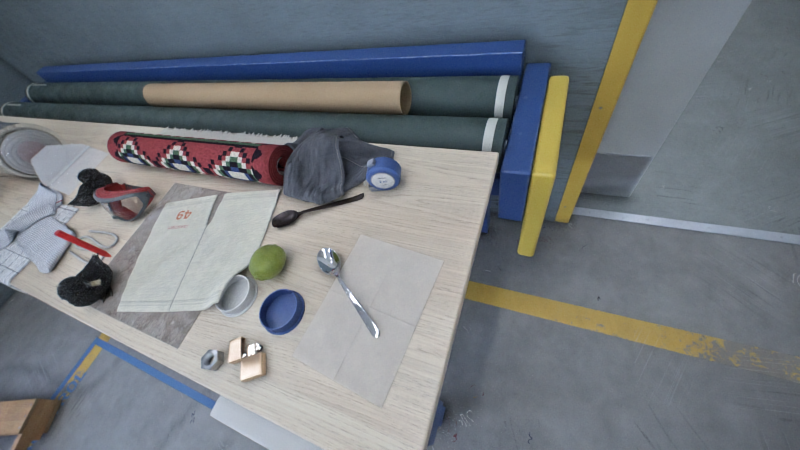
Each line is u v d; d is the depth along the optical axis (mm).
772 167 1264
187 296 614
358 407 441
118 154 875
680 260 1167
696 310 1073
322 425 440
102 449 1331
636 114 1024
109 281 680
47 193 935
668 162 1386
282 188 721
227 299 592
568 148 1026
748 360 972
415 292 509
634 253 1220
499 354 1151
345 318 515
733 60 1592
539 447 985
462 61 804
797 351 956
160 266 677
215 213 724
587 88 843
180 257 677
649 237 1238
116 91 1309
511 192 689
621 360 1051
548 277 1252
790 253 1094
